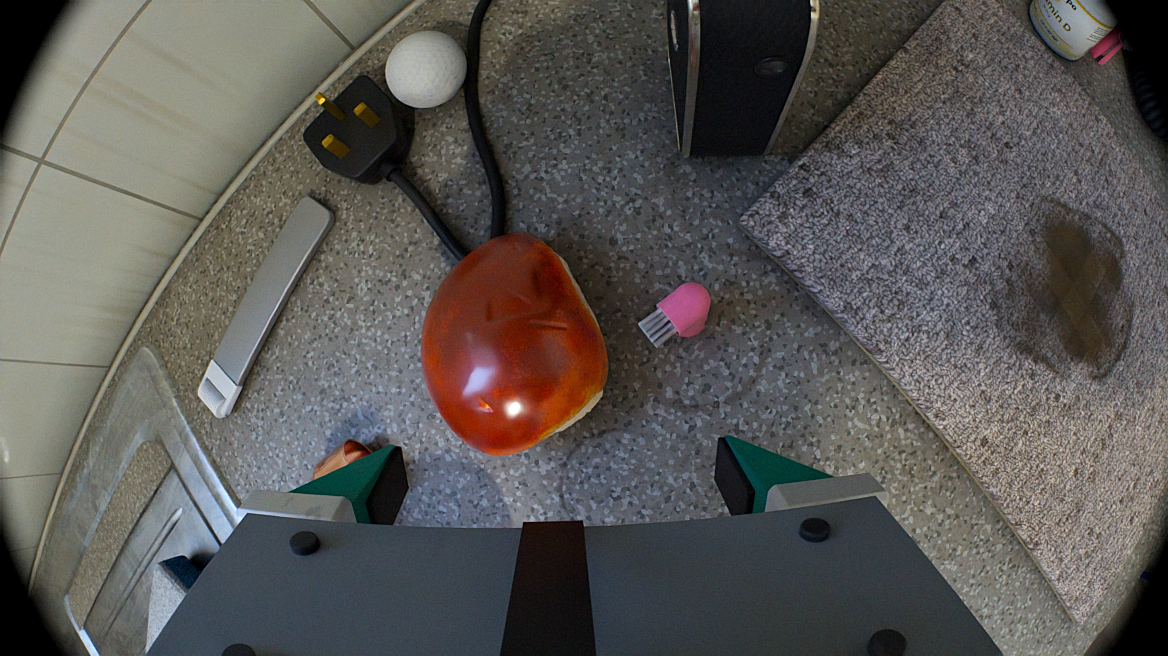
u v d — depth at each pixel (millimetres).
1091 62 224
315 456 269
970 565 219
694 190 254
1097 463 201
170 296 294
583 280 258
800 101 251
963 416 219
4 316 183
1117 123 219
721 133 211
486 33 277
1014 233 221
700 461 244
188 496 286
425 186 272
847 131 237
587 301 257
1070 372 210
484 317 208
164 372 287
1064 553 200
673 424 247
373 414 266
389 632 70
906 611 68
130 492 290
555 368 205
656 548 91
